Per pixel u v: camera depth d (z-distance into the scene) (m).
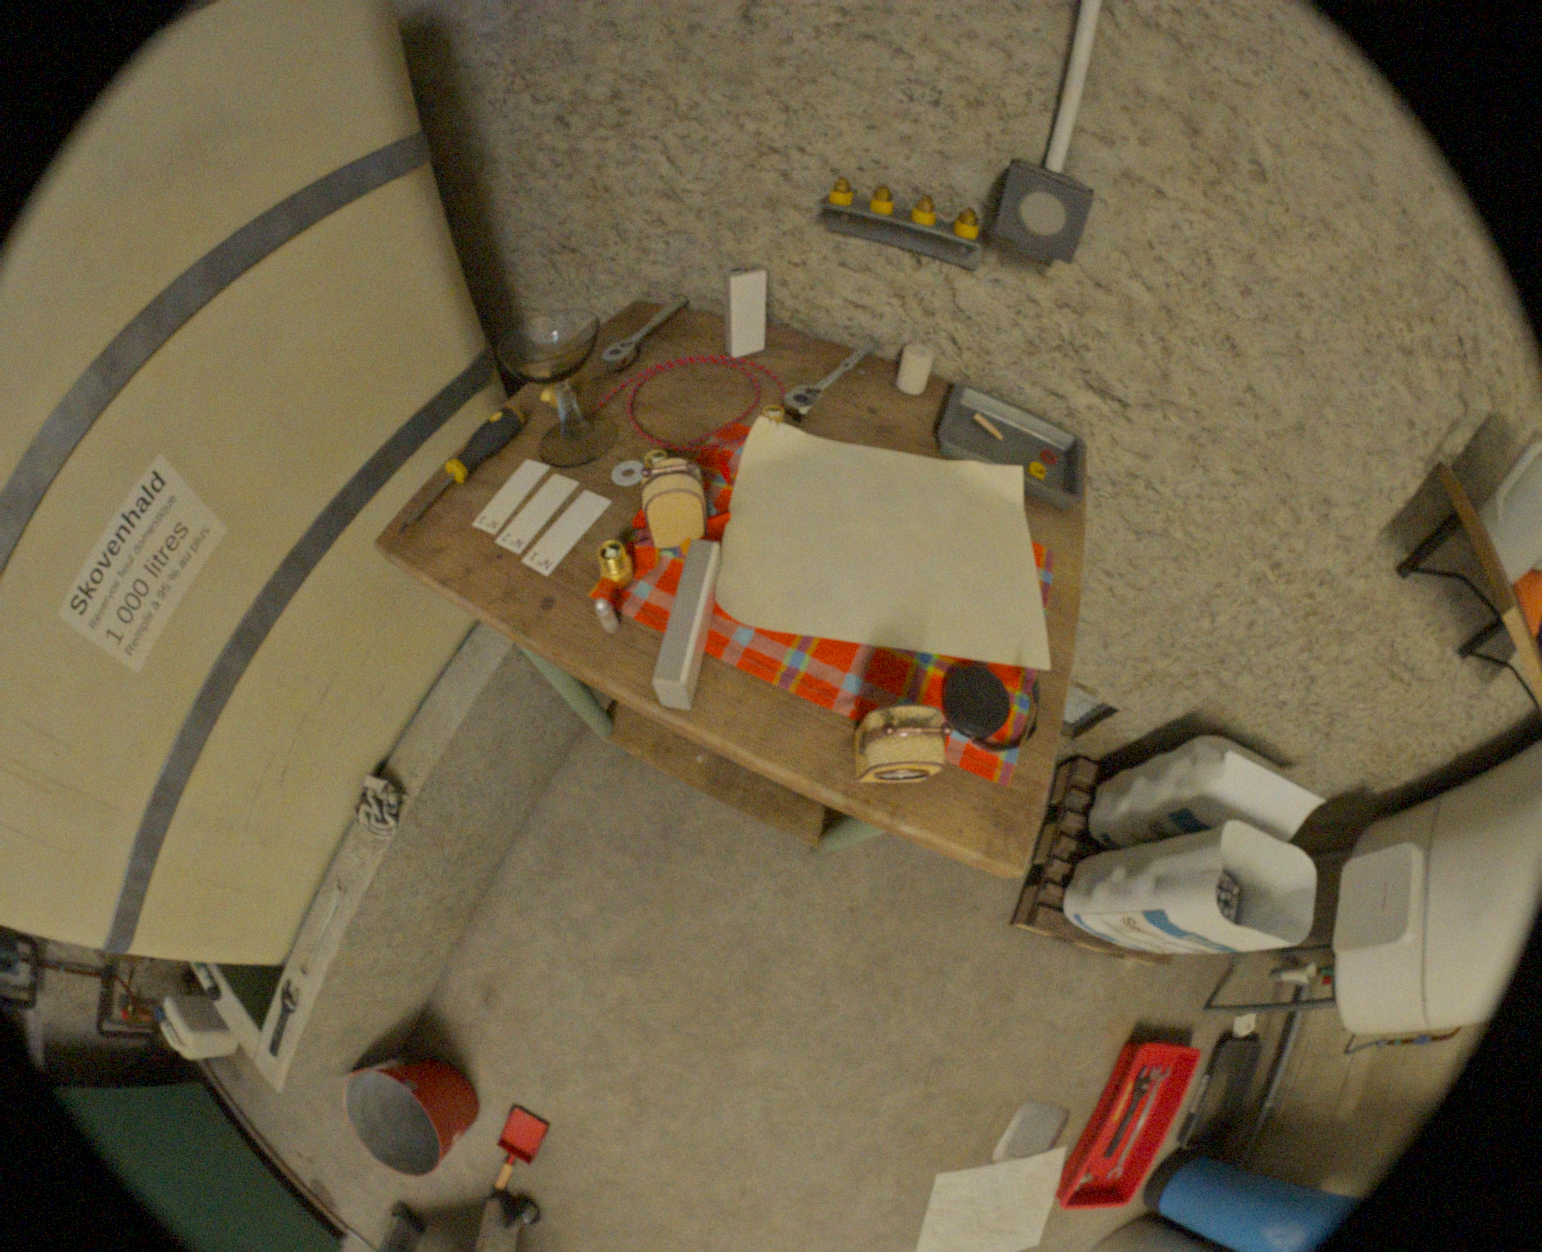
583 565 0.405
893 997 0.905
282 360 0.333
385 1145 0.494
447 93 0.371
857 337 0.558
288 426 0.378
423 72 0.328
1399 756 0.401
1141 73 0.150
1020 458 0.474
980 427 0.495
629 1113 0.761
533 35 0.288
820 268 0.499
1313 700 0.519
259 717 0.452
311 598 0.497
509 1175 0.616
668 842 1.083
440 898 0.821
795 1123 0.757
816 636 0.373
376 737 0.688
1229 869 0.644
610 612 0.353
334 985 0.536
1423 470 0.184
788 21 0.247
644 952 0.960
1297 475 0.340
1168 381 0.382
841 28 0.241
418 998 0.804
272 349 0.314
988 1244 0.500
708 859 1.067
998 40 0.195
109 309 0.112
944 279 0.442
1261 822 0.564
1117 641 0.725
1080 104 0.211
